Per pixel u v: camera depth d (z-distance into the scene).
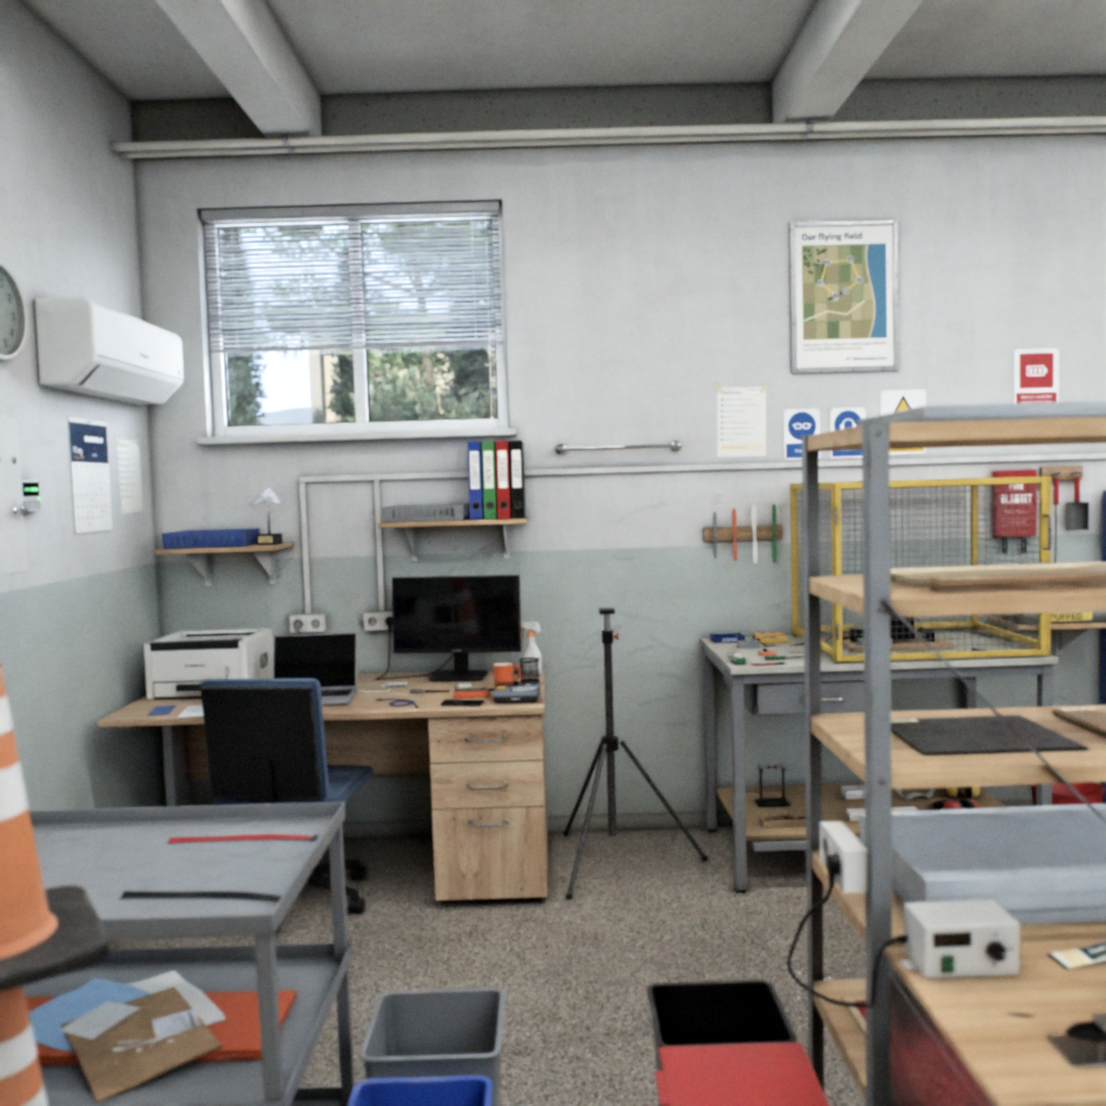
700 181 4.071
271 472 4.141
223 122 4.029
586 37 3.582
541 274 4.092
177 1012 1.878
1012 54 3.822
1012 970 1.500
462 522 3.859
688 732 4.229
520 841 3.490
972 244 4.097
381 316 4.131
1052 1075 1.248
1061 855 1.794
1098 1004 1.411
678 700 4.220
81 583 3.484
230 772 3.325
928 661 3.497
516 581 3.969
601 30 3.529
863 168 4.072
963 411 1.648
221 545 3.888
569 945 3.195
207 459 4.135
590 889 3.635
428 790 4.239
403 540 4.164
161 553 3.859
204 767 4.042
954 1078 1.346
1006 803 4.256
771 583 4.188
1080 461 4.162
